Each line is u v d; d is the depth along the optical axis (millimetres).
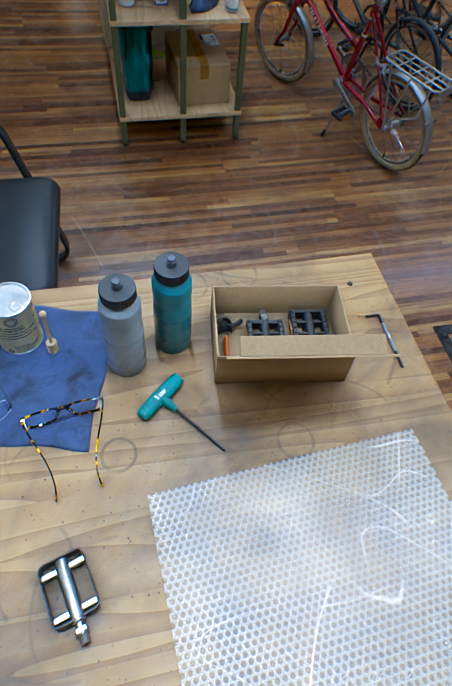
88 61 3307
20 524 821
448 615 784
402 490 890
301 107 3157
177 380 966
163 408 952
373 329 1089
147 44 2596
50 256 1690
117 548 808
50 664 719
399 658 748
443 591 802
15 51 3312
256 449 916
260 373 969
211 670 725
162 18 2393
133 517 836
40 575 768
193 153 2835
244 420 947
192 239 2454
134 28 2499
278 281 1152
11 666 716
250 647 743
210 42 2795
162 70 2992
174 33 2829
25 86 3099
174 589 780
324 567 810
